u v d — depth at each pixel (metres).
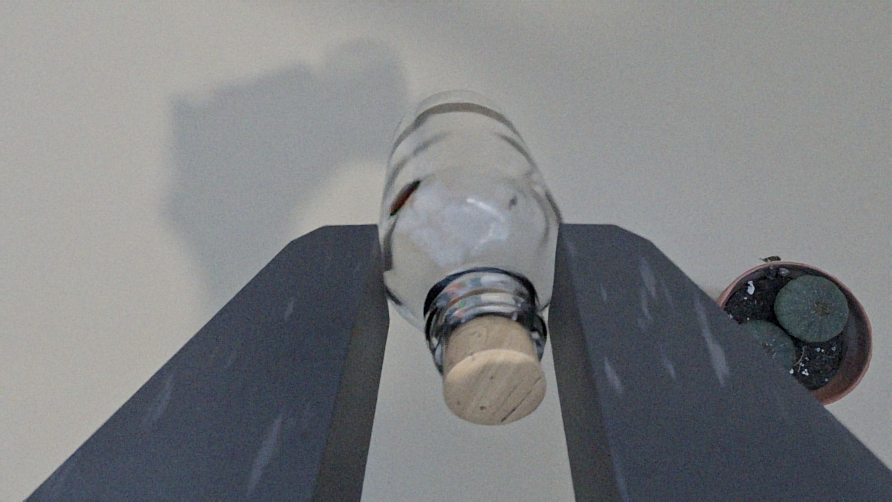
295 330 0.078
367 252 0.092
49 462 0.285
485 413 0.081
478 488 0.255
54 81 0.331
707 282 0.259
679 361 0.072
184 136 0.312
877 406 0.240
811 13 0.278
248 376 0.072
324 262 0.091
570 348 0.086
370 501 0.260
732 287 0.210
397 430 0.265
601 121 0.281
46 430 0.289
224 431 0.066
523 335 0.081
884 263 0.251
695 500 0.057
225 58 0.319
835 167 0.262
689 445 0.062
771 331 0.202
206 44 0.322
